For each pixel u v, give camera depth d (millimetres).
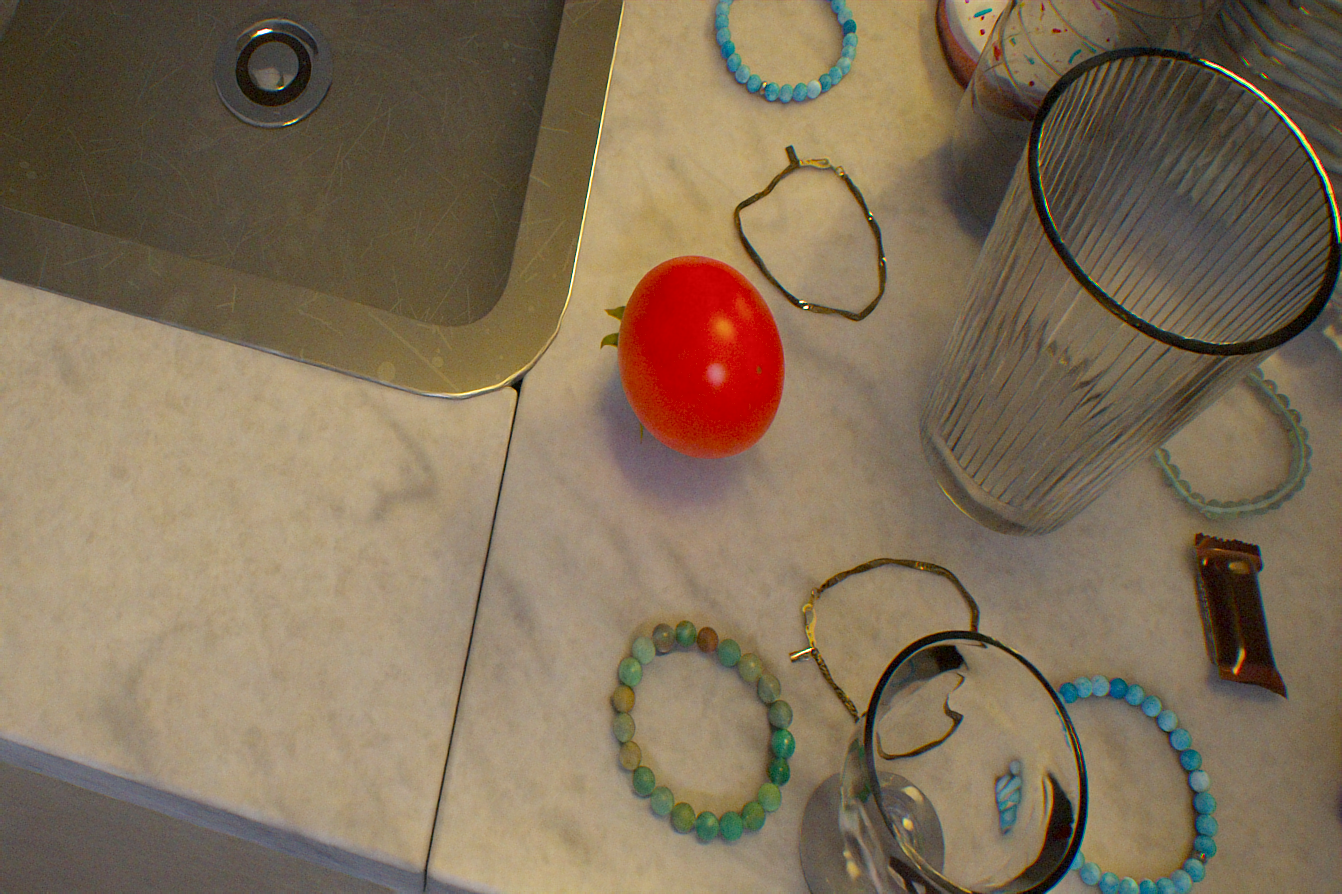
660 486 453
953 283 485
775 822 407
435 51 793
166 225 743
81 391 469
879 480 454
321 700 423
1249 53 431
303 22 800
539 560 442
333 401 467
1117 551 443
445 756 417
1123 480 453
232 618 435
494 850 404
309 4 808
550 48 793
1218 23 444
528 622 434
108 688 425
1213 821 401
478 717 421
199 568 442
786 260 490
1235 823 407
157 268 487
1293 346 474
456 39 796
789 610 435
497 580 439
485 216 745
